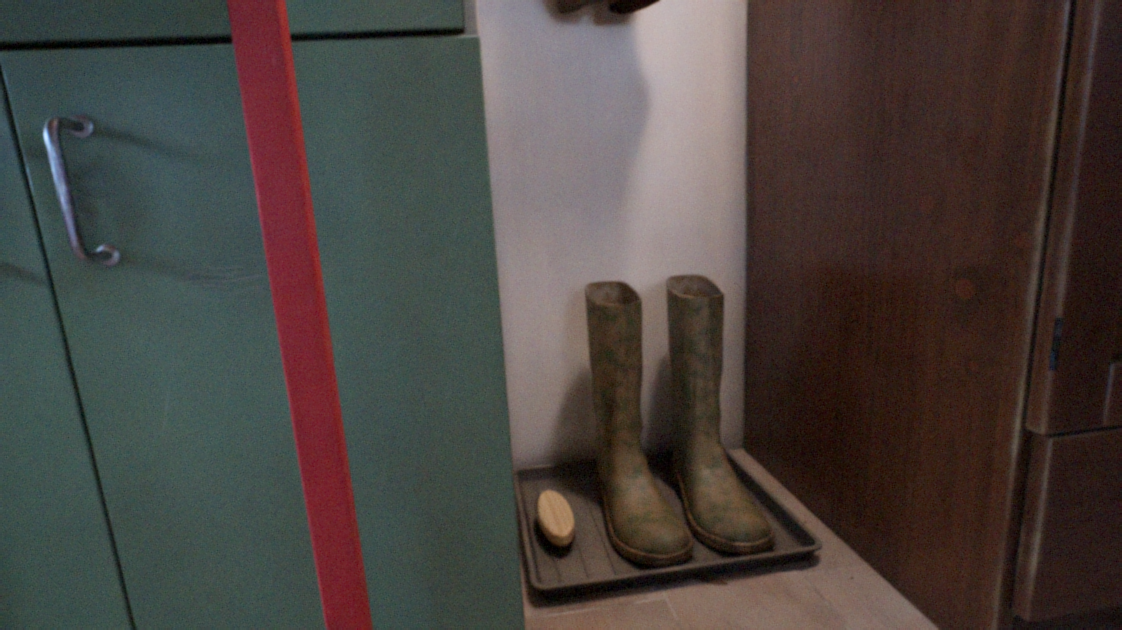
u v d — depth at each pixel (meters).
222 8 0.423
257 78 0.337
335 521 0.397
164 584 0.502
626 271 1.071
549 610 0.755
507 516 0.532
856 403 0.797
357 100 0.446
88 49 0.417
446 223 0.473
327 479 0.390
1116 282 0.513
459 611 0.545
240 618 0.518
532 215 1.029
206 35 0.426
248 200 0.450
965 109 0.584
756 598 0.751
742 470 1.033
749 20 0.995
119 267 0.448
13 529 0.477
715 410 0.941
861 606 0.724
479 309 0.491
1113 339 0.524
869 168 0.731
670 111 1.024
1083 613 0.640
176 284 0.456
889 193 0.700
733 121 1.042
